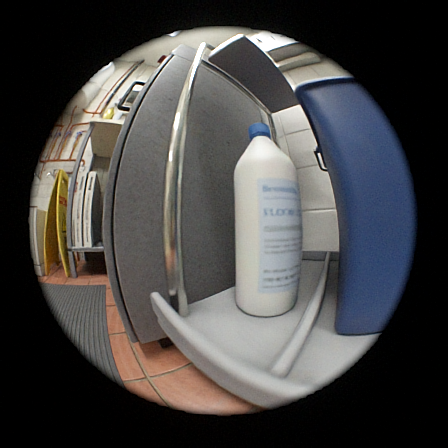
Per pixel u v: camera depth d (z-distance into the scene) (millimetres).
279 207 128
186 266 218
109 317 223
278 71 176
